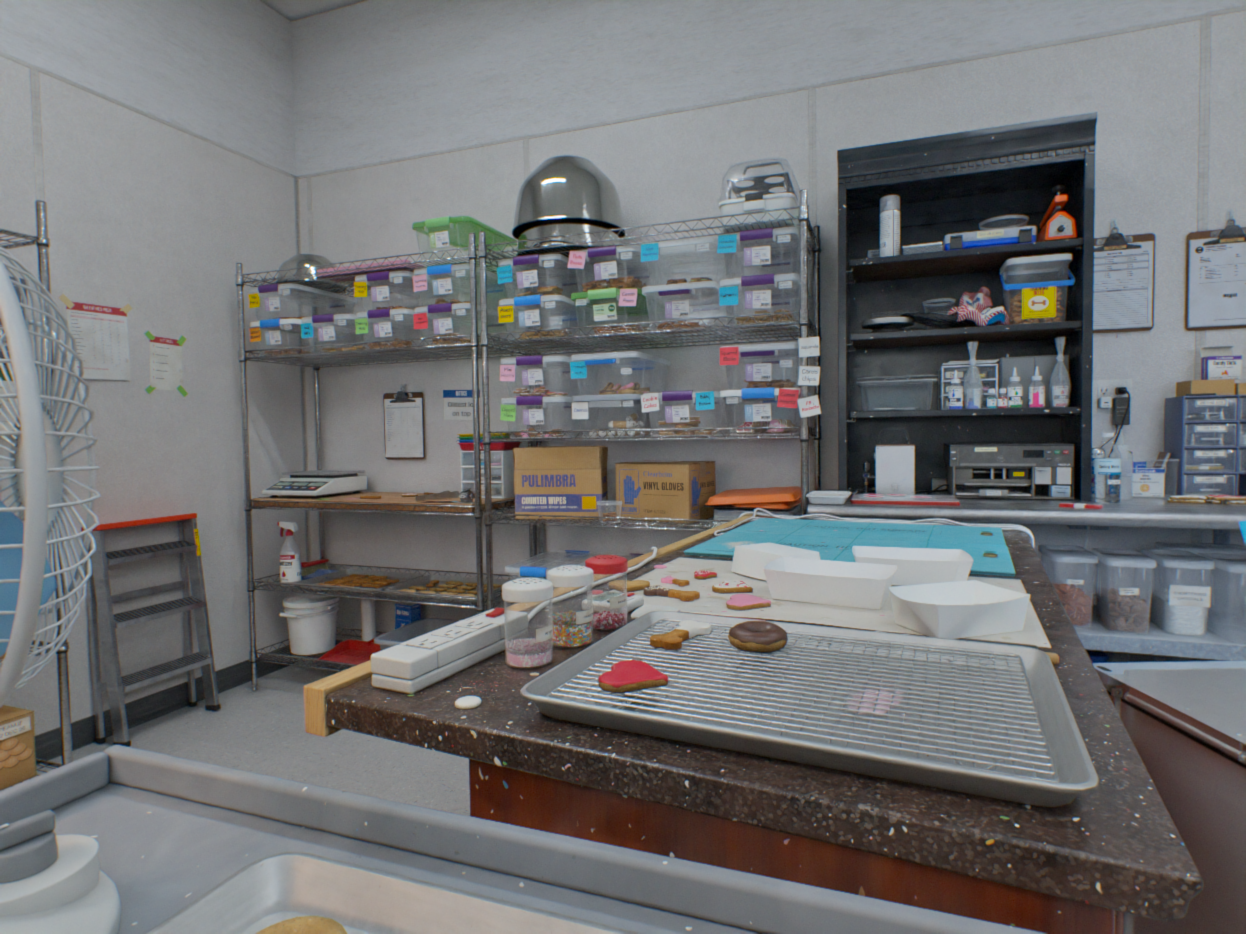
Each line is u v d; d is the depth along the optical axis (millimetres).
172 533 2941
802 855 537
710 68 2806
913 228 2549
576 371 2582
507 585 793
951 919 364
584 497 2697
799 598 1067
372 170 3388
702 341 2741
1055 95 2403
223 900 401
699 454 2889
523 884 441
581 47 2991
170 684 2933
